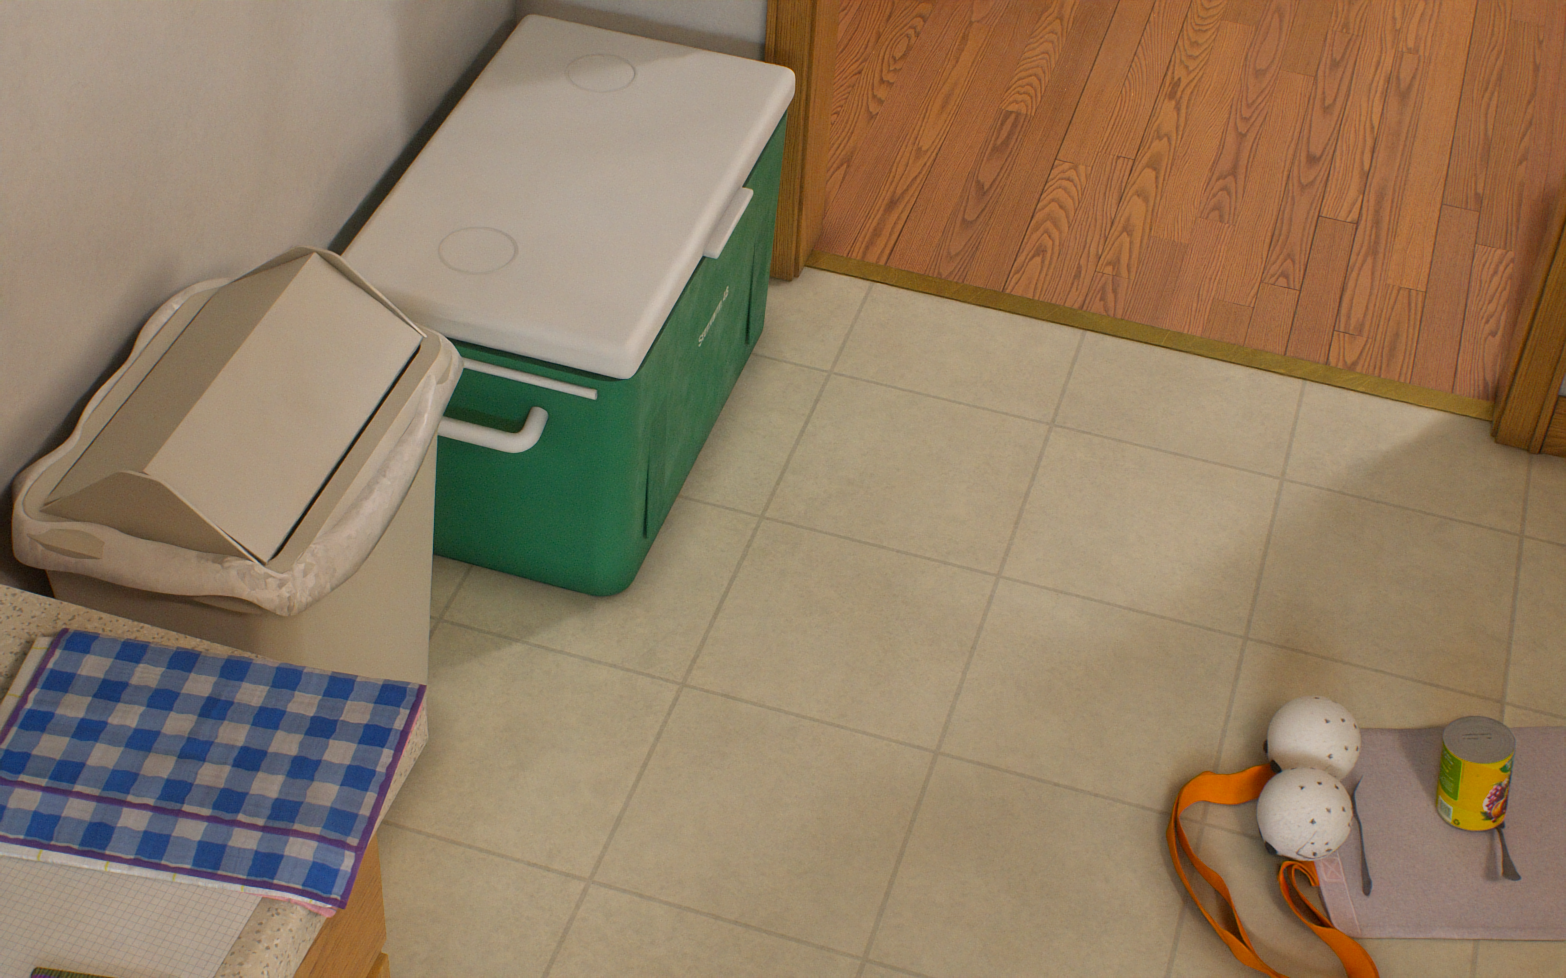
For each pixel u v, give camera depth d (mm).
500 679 2755
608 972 2455
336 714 1450
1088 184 3558
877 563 2927
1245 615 2888
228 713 1446
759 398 3153
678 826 2603
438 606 2839
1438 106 3763
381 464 2219
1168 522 3007
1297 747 2615
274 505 2133
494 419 2712
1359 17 3957
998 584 2909
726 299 2971
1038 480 3055
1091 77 3781
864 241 3426
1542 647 2869
